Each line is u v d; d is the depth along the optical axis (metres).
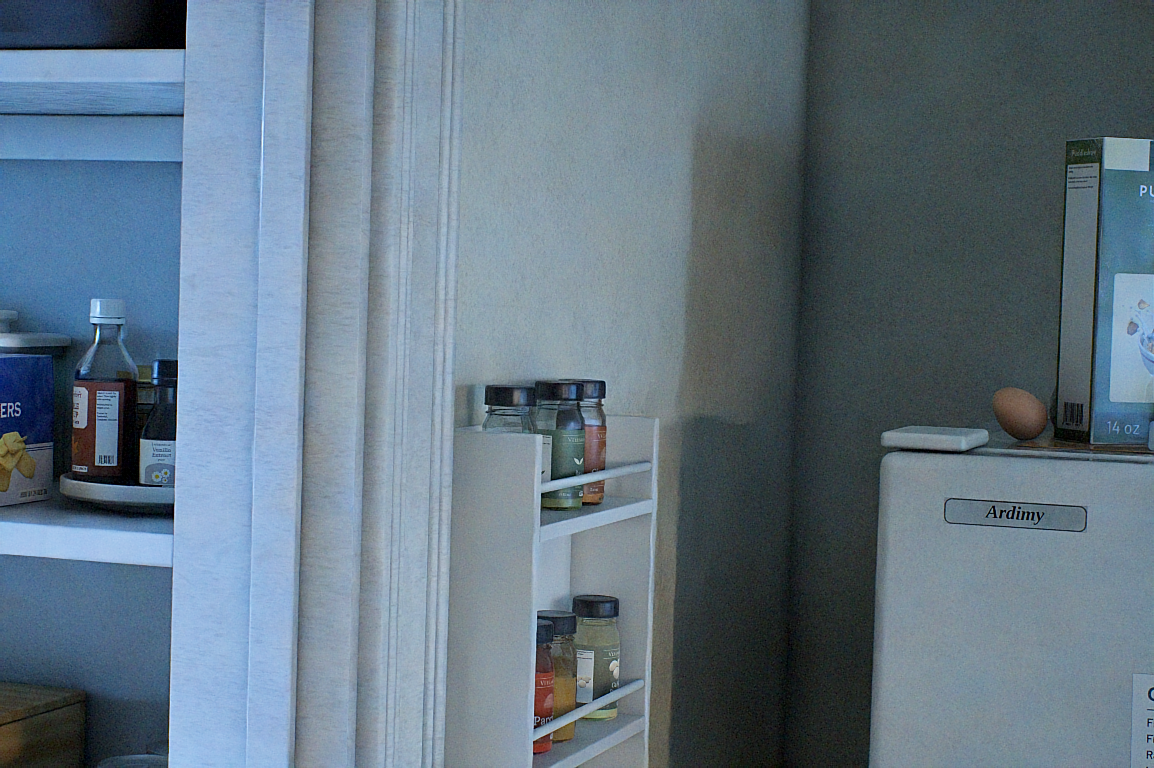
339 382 1.625
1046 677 1.966
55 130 2.060
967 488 1.983
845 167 2.758
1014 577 1.972
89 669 2.089
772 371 2.677
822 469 2.779
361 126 1.613
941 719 1.997
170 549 1.677
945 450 2.000
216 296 1.656
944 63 2.715
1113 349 2.132
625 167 2.149
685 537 2.382
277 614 1.635
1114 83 2.650
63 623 2.097
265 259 1.629
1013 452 2.044
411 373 1.671
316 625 1.637
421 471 1.698
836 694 2.782
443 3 1.695
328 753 1.637
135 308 2.062
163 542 1.678
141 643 2.070
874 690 2.020
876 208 2.747
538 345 1.956
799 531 2.791
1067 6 2.665
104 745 2.086
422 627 1.711
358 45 1.612
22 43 1.706
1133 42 2.642
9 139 2.077
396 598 1.654
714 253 2.434
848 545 2.771
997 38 2.693
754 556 2.640
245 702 1.658
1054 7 2.670
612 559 2.028
